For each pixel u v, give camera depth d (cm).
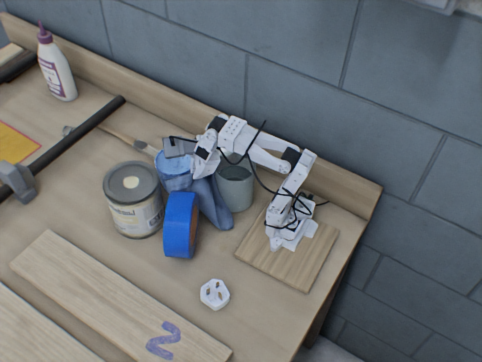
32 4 122.0
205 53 97.5
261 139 76.9
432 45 69.0
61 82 116.2
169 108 112.9
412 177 88.4
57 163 107.5
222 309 85.6
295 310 85.9
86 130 108.3
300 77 87.4
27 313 82.0
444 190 86.1
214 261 92.0
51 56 111.1
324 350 155.2
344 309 137.3
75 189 102.7
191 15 92.5
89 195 101.7
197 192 92.5
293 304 86.6
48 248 90.6
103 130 114.0
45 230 95.6
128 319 81.8
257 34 86.3
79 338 81.5
